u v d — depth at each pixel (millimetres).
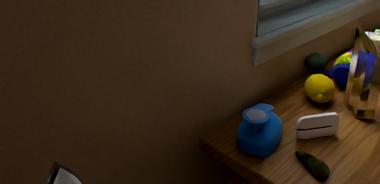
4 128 499
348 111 887
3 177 516
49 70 524
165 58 687
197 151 842
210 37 767
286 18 1051
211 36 768
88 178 629
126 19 598
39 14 492
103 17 566
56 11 508
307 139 775
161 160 757
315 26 1089
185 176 834
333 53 1281
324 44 1204
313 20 1035
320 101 900
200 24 733
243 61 882
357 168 687
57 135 562
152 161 738
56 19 511
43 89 525
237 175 792
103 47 580
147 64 658
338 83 991
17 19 473
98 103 602
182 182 831
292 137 782
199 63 763
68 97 558
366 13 1379
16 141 516
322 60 1091
